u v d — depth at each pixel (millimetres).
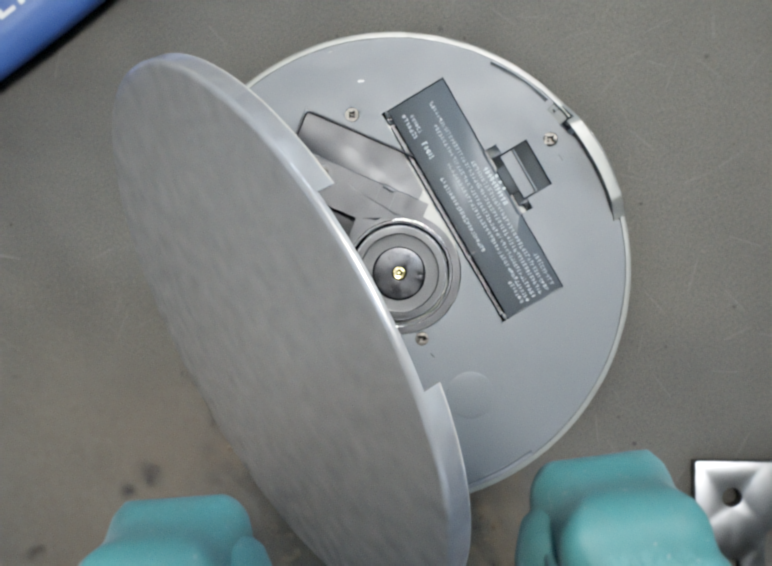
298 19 266
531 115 255
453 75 254
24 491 275
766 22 262
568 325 257
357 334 158
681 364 268
